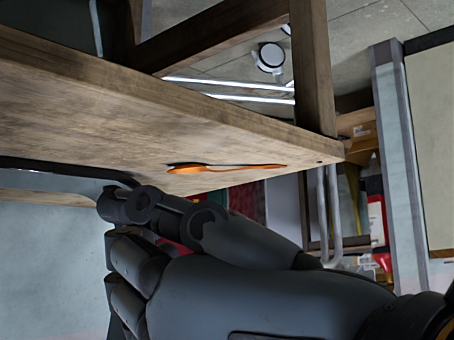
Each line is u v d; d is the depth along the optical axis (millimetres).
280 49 1759
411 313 146
